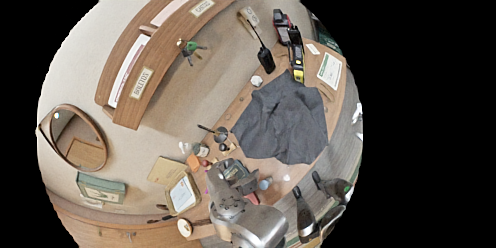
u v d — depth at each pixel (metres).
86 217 0.390
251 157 0.322
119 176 0.454
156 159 0.494
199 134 0.510
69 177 0.255
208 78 0.352
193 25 0.162
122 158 0.399
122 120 0.239
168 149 0.486
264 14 0.196
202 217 0.388
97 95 0.205
